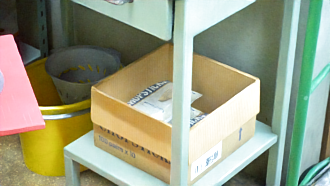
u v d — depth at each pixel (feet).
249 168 7.869
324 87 7.271
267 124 7.491
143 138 6.503
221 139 6.622
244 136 7.006
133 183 6.584
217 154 6.732
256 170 7.819
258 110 6.967
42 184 7.721
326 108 7.465
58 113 7.395
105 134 6.836
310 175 6.120
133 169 6.736
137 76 7.133
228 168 6.768
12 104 4.825
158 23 5.501
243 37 7.264
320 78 5.555
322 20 6.761
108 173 6.696
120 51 8.410
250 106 6.839
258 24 7.095
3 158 8.045
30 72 7.943
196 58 7.198
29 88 4.974
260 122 7.333
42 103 8.200
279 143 7.211
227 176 6.717
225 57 7.499
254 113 6.927
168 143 6.342
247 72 7.398
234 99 6.602
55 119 7.334
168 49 7.366
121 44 8.357
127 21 5.691
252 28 7.157
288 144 7.422
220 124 6.542
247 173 7.913
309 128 7.334
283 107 7.016
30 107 4.802
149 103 6.928
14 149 8.171
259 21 7.075
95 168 6.784
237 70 6.972
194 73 7.288
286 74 6.847
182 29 5.453
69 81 8.128
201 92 7.328
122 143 6.740
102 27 8.444
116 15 5.740
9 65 5.195
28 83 5.021
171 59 7.400
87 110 7.441
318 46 6.877
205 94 7.306
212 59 7.115
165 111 6.874
